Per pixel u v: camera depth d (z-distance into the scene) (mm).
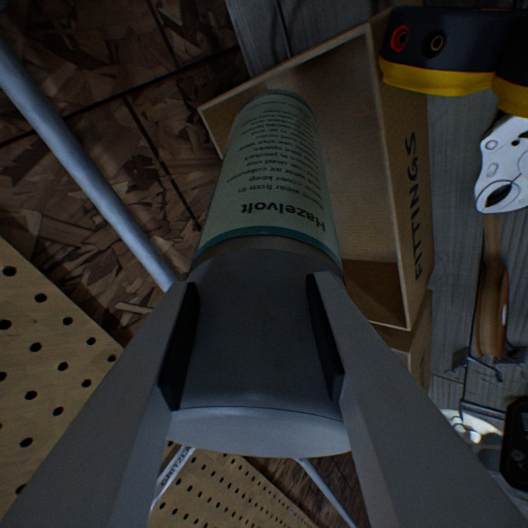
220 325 72
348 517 844
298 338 69
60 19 203
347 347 54
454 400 543
